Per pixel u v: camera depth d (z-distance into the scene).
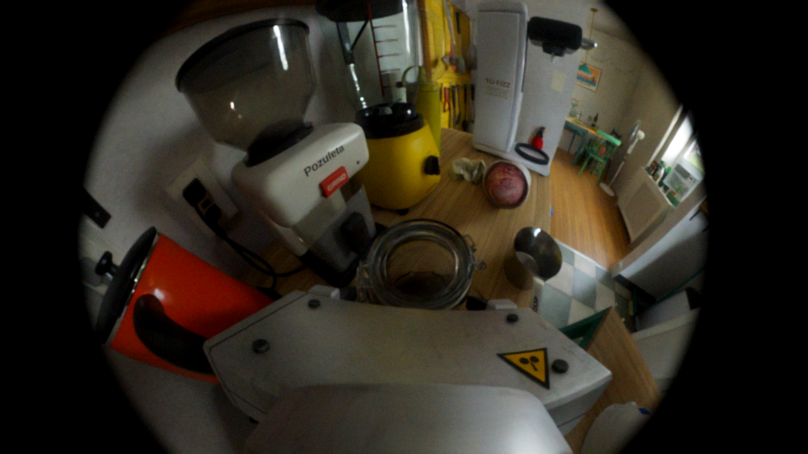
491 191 0.287
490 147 0.420
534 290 0.158
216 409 0.108
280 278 0.274
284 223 0.132
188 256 0.096
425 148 0.277
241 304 0.139
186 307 0.073
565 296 0.913
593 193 1.515
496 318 0.072
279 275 0.265
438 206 0.332
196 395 0.097
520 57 0.190
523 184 0.262
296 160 0.120
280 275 0.266
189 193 0.136
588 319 0.223
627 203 1.036
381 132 0.235
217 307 0.105
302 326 0.058
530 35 0.143
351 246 0.211
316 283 0.263
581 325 0.233
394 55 0.147
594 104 1.388
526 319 0.067
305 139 0.143
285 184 0.115
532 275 0.171
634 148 0.923
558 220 1.338
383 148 0.248
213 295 0.106
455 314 0.079
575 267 1.020
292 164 0.118
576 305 0.842
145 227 0.103
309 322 0.062
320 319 0.066
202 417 0.075
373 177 0.283
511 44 0.178
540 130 0.713
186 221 0.172
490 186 0.285
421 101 0.292
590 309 0.779
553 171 1.854
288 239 0.226
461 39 0.499
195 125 0.128
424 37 0.371
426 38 0.371
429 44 0.388
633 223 0.937
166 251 0.069
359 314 0.075
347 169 0.162
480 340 0.056
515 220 0.290
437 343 0.056
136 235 0.090
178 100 0.084
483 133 0.400
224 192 0.202
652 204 0.591
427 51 0.415
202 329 0.081
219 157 0.190
